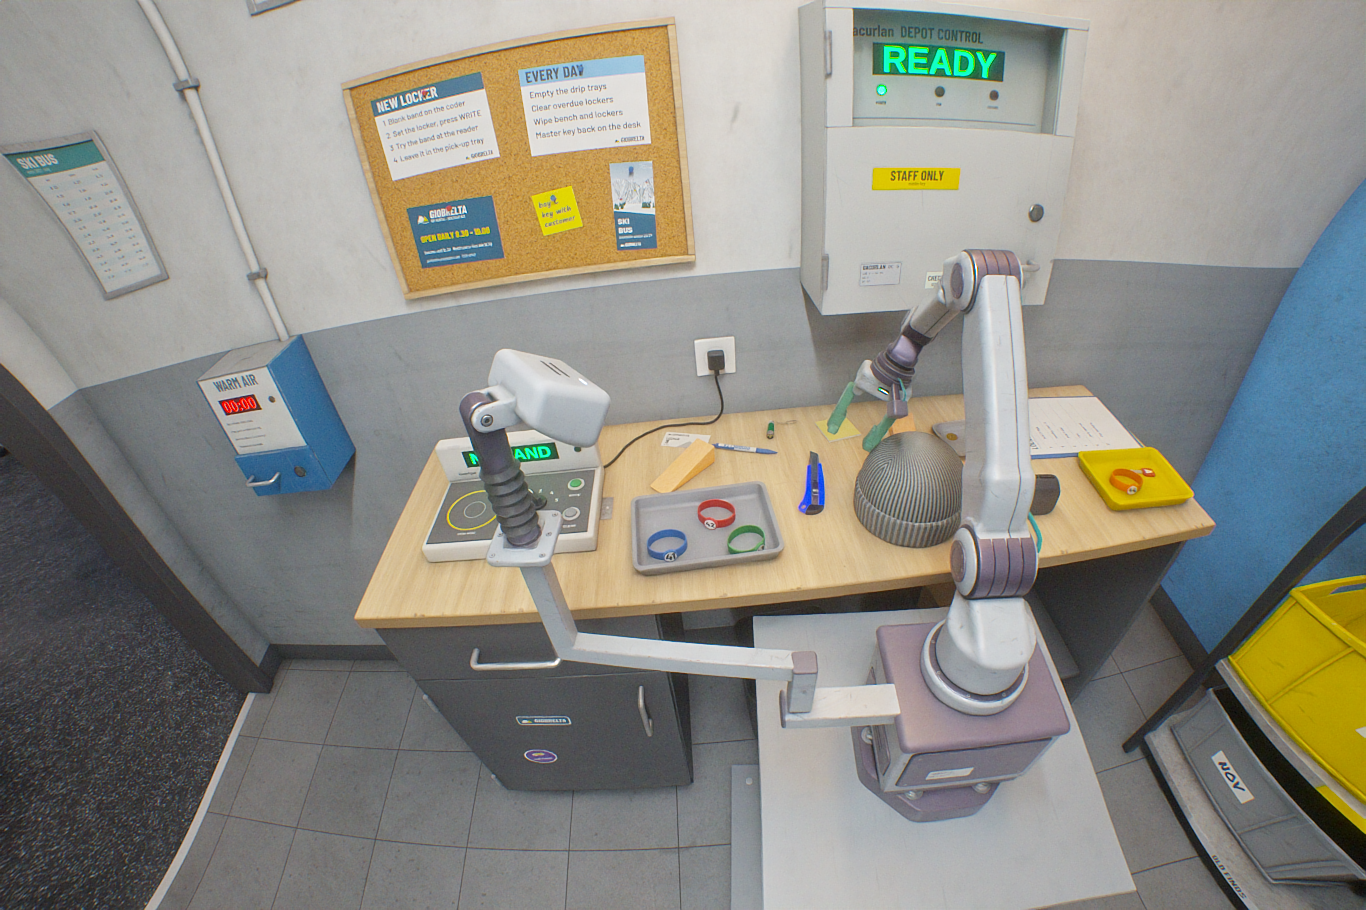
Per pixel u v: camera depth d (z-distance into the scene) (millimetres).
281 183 889
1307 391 1037
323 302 1050
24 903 1186
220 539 1472
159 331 1044
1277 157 865
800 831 656
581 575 921
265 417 1052
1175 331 1141
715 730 1590
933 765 560
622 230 984
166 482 1325
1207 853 1051
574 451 1054
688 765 1343
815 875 608
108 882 1201
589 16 771
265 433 1077
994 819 623
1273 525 1159
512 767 1291
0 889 1219
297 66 762
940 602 1357
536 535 477
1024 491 499
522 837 1368
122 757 1506
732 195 969
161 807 1371
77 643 1938
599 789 1472
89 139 772
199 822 1340
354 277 1023
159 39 684
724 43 806
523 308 1089
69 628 2014
